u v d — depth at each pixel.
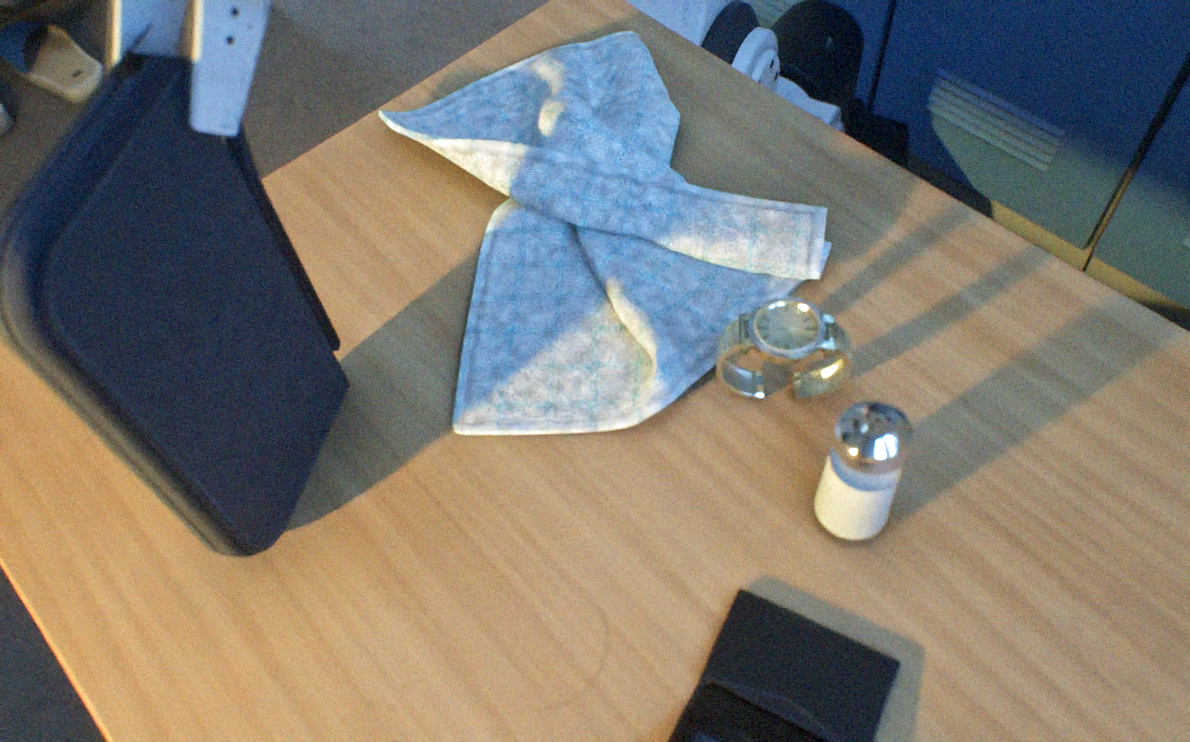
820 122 0.663
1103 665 0.453
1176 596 0.468
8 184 1.794
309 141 1.809
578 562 0.497
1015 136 1.416
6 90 1.941
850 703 0.444
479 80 0.708
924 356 0.552
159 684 0.479
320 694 0.470
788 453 0.524
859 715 0.441
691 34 0.863
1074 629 0.462
